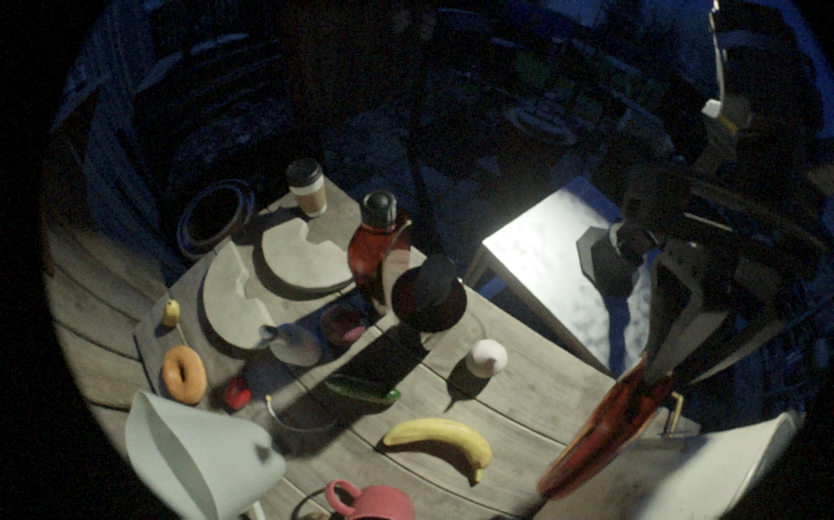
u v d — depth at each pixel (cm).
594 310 45.4
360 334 29.2
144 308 25.7
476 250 139.8
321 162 134.0
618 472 12.6
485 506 17.0
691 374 7.8
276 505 9.9
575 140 134.7
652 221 6.6
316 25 62.2
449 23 153.3
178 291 25.9
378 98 116.2
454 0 355.8
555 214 61.4
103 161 21.0
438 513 15.4
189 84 74.6
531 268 49.9
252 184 59.9
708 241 6.0
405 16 81.4
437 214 151.6
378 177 163.4
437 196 160.0
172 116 75.1
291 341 22.3
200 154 73.0
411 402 26.9
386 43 94.9
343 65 85.7
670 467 8.1
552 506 12.6
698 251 6.6
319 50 71.8
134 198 41.0
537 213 60.4
